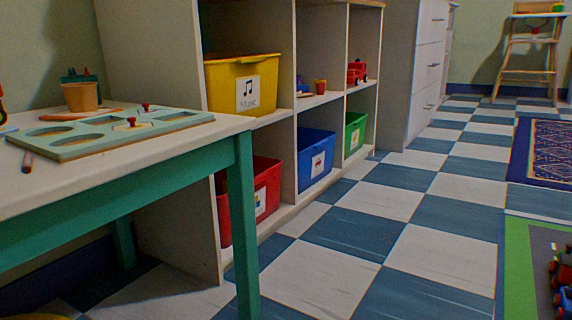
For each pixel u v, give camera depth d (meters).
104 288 1.034
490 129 2.531
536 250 1.141
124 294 1.008
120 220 1.056
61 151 0.483
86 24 0.963
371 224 1.335
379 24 1.818
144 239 1.172
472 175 1.750
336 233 1.282
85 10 0.955
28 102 0.876
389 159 2.001
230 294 0.996
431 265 1.092
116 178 0.475
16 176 0.438
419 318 0.893
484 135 2.394
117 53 0.963
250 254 0.791
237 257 0.799
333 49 1.537
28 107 0.878
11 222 0.394
